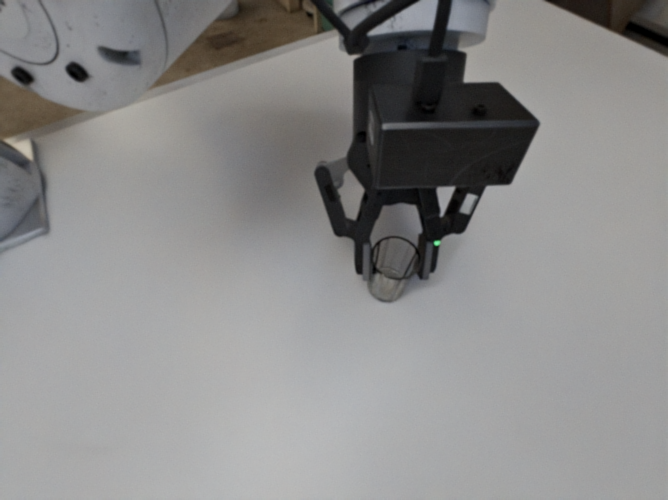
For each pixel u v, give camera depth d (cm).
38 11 9.5
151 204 37.6
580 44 55.9
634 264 32.6
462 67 18.5
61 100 12.8
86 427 25.4
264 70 52.4
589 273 32.1
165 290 31.7
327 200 23.4
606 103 46.8
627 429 24.8
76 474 23.7
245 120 45.6
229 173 40.1
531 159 40.8
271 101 47.9
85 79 11.2
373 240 34.5
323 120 45.3
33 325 29.9
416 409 25.9
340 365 27.8
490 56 53.9
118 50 10.9
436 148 12.8
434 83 12.7
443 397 26.3
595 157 40.8
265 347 28.7
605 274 32.0
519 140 12.5
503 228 35.1
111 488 23.3
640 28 110.9
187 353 28.4
